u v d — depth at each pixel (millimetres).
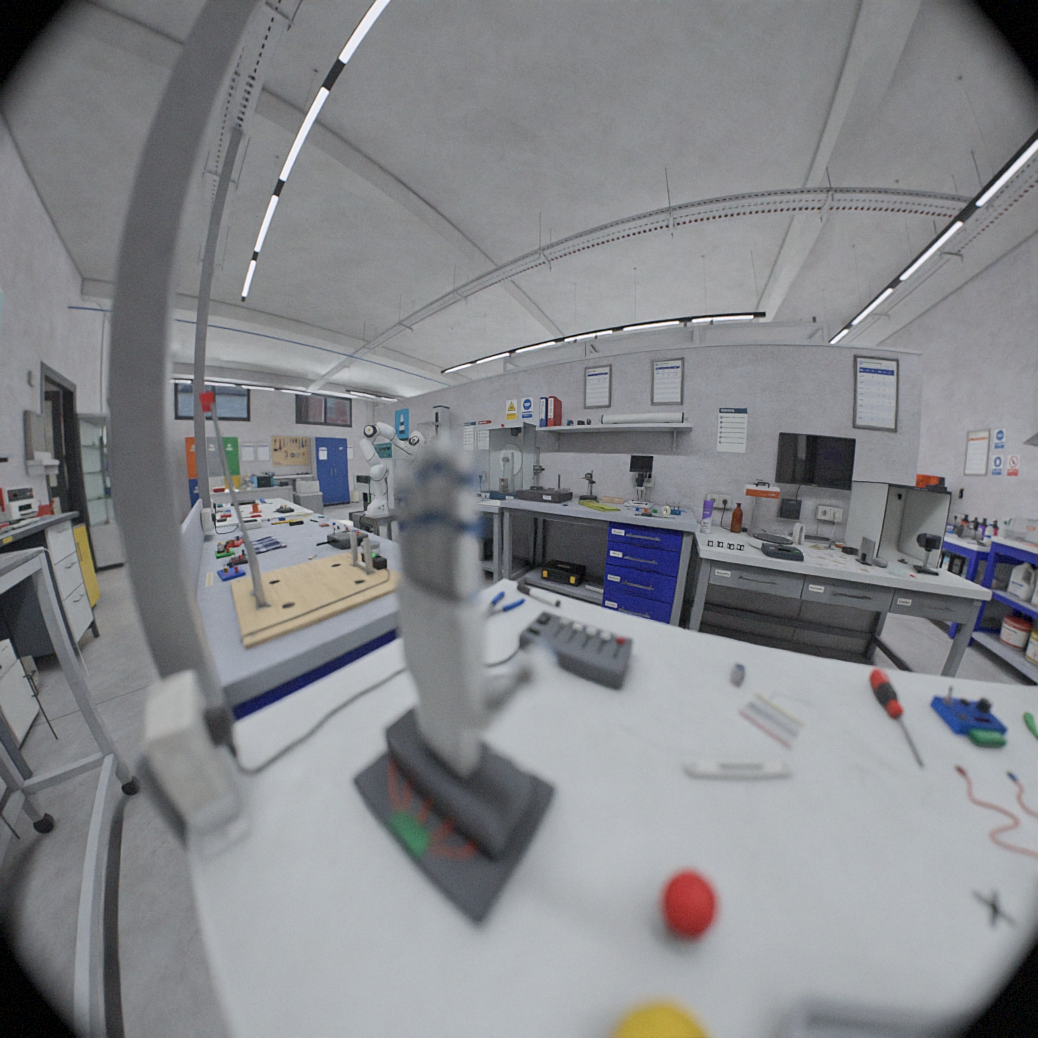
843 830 124
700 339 1779
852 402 1202
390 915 118
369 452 2124
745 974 69
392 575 713
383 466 2209
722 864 142
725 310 3272
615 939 110
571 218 2189
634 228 1819
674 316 3729
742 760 230
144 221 111
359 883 133
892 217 982
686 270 2670
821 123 729
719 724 283
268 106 772
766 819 164
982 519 1038
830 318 2617
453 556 155
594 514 1652
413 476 187
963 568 1107
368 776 211
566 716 321
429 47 774
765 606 1675
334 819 175
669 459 1970
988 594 438
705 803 196
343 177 1399
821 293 2258
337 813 181
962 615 531
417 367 5968
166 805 109
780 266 2010
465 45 788
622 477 2195
